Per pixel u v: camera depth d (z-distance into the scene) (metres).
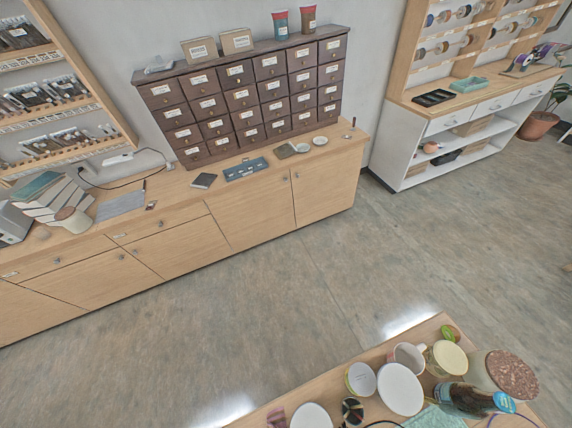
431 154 2.075
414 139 1.805
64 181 1.277
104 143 1.277
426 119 1.641
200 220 1.508
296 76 1.320
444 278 1.692
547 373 1.268
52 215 1.231
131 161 1.524
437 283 1.674
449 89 1.850
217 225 1.606
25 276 1.298
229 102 1.282
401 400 0.528
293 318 1.636
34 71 1.054
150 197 1.385
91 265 1.424
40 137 1.164
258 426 0.627
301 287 1.785
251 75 1.227
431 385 0.639
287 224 1.929
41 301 1.479
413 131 1.786
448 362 0.592
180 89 1.147
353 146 1.563
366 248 1.945
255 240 1.916
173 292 1.896
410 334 0.729
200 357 1.542
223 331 1.637
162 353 1.589
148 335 1.685
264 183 1.491
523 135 2.643
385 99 1.941
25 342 1.767
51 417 1.421
